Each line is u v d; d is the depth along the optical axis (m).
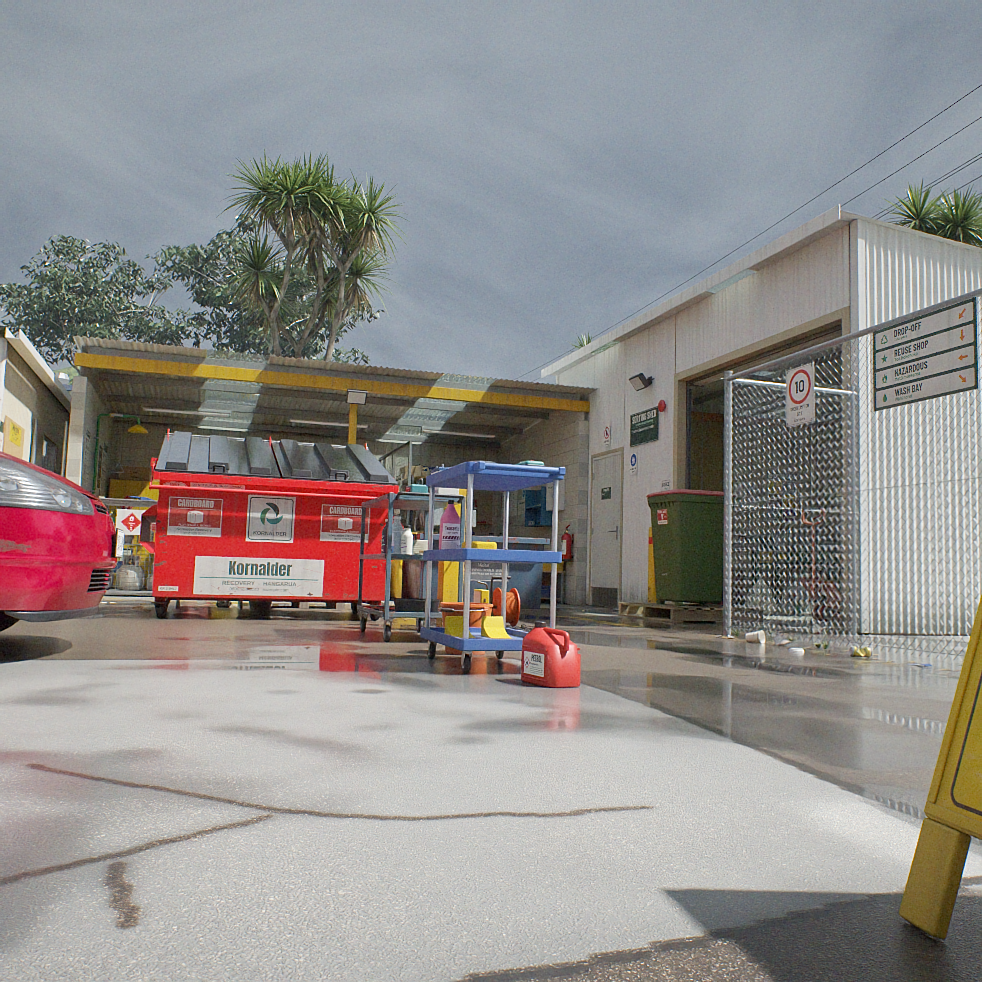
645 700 3.129
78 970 0.948
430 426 14.468
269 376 11.401
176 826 1.475
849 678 4.037
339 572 7.162
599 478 12.331
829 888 1.270
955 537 7.720
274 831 1.463
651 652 5.098
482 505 15.916
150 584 10.907
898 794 1.848
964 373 4.842
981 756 1.117
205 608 8.521
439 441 15.708
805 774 2.012
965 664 1.196
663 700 3.143
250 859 1.321
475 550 3.764
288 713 2.631
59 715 2.484
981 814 1.084
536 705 2.935
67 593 3.787
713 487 14.706
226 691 3.045
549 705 2.944
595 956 1.021
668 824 1.573
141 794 1.670
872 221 7.700
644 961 1.012
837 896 1.239
